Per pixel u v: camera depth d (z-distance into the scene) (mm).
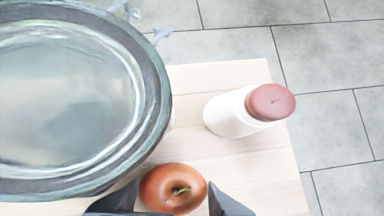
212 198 259
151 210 273
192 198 271
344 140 1365
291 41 1429
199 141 338
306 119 1357
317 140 1344
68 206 304
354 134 1379
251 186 337
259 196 336
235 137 333
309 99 1380
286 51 1414
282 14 1452
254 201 334
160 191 268
